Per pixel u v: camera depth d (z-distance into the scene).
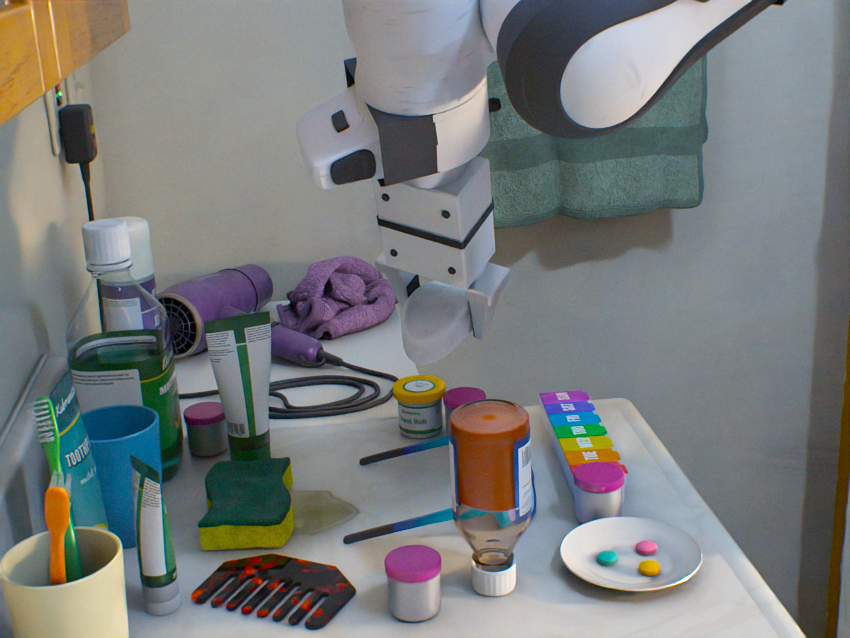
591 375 1.691
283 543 0.913
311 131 0.787
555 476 1.009
